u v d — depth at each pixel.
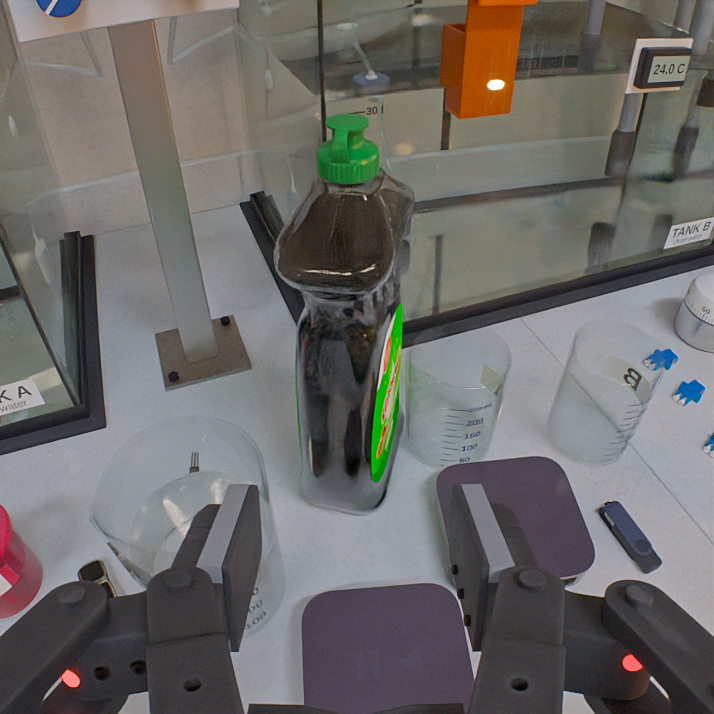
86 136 0.648
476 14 0.389
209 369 0.531
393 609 0.349
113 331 0.579
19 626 0.089
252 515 0.137
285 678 0.340
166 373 0.528
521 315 0.586
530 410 0.498
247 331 0.577
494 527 0.123
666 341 0.561
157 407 0.504
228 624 0.114
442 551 0.403
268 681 0.338
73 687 0.096
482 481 0.418
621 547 0.400
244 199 0.761
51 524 0.417
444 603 0.351
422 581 0.387
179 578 0.103
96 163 0.673
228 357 0.543
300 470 0.456
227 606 0.113
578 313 0.594
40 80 0.588
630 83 0.460
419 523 0.420
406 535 0.413
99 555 0.400
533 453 0.465
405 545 0.407
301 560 0.399
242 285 0.632
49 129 0.626
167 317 0.594
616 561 0.392
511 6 0.393
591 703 0.100
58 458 0.462
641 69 0.447
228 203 0.757
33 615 0.092
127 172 0.695
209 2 0.344
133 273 0.653
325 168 0.281
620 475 0.446
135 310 0.603
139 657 0.098
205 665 0.078
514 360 0.543
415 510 0.428
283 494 0.439
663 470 0.448
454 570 0.136
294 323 0.585
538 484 0.415
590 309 0.598
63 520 0.420
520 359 0.544
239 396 0.513
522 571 0.104
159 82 0.371
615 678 0.095
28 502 0.431
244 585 0.125
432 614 0.346
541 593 0.100
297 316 0.584
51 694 0.098
